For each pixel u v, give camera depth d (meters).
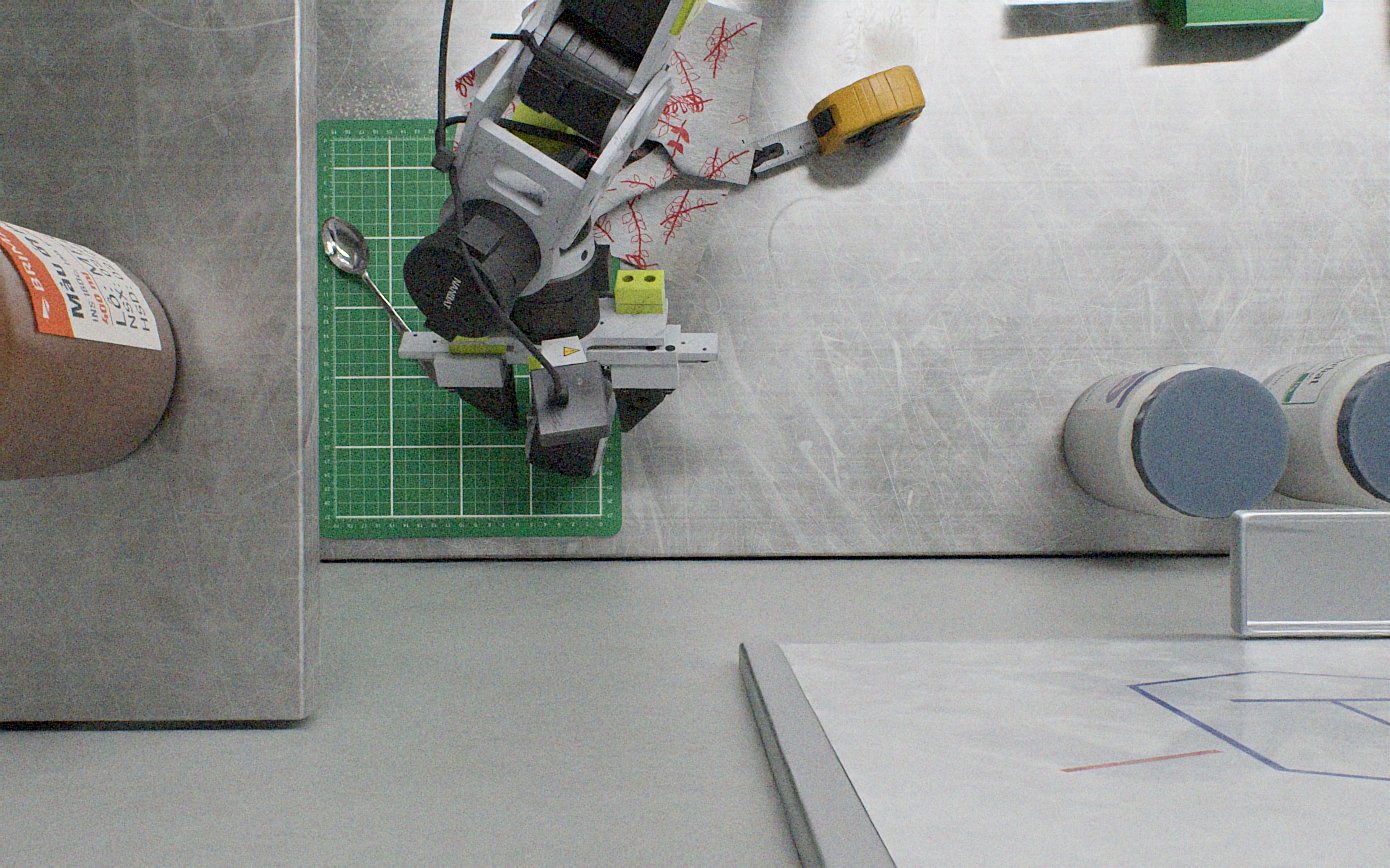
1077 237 1.025
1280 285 1.025
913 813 0.315
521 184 0.780
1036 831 0.300
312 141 0.469
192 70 0.455
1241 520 0.567
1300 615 0.576
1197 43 1.025
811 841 0.299
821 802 0.326
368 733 0.454
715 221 1.023
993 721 0.411
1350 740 0.384
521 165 0.751
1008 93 1.025
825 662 0.516
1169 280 1.025
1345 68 1.025
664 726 0.462
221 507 0.455
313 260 0.469
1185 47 1.025
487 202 0.775
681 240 1.023
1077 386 1.025
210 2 0.455
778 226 1.025
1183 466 0.870
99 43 0.455
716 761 0.413
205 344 0.455
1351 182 1.025
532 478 1.021
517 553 1.025
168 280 0.455
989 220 1.025
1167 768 0.354
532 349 0.771
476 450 1.021
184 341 0.455
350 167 1.021
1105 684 0.469
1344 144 1.025
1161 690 0.458
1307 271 1.025
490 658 0.600
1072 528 1.025
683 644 0.635
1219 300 1.025
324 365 1.021
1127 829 0.301
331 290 1.021
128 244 0.455
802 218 1.025
